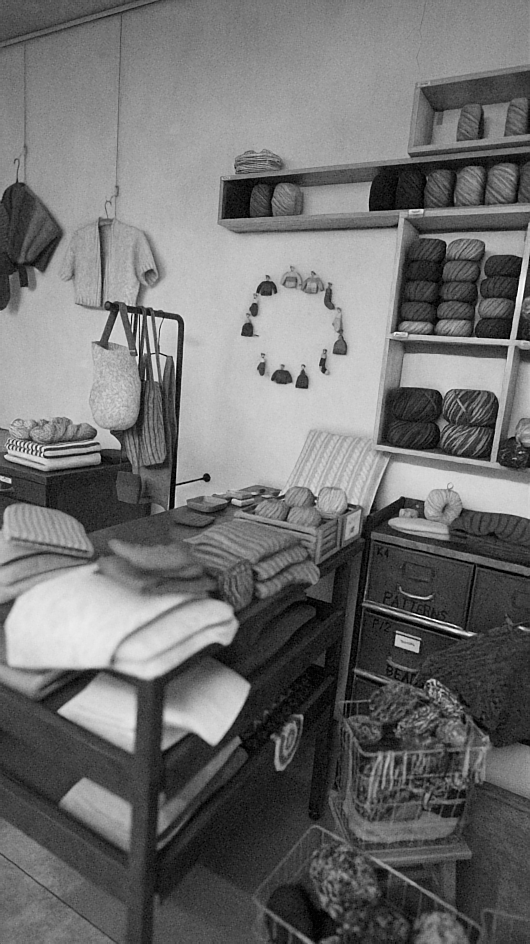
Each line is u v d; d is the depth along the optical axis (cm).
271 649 155.3
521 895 178.2
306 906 132.1
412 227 205.5
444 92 190.5
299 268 239.5
